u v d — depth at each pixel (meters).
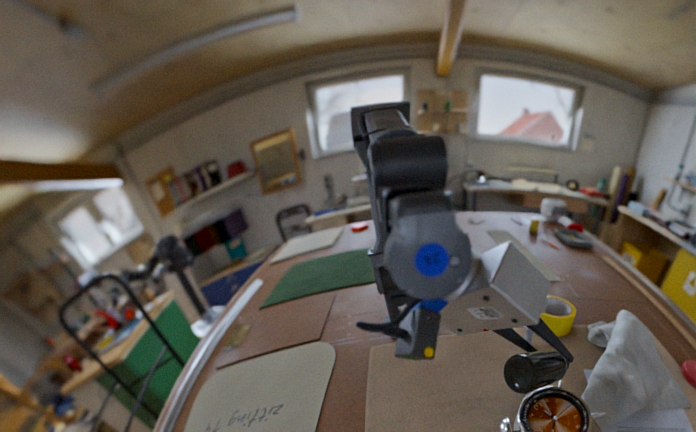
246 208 1.542
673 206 1.894
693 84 0.810
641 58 0.729
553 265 0.786
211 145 0.783
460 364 0.486
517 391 0.318
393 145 0.122
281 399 0.413
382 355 0.488
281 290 0.641
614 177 2.100
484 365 0.489
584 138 1.819
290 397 0.417
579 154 1.998
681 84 0.888
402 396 0.436
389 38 0.629
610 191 2.257
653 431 0.438
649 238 2.263
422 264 0.154
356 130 0.191
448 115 1.480
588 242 0.913
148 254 1.144
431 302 0.220
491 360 0.498
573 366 0.509
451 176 2.081
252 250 1.967
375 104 0.168
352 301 0.598
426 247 0.148
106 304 1.008
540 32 0.660
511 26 0.613
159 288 0.720
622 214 2.018
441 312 0.276
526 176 2.205
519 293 0.217
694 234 1.430
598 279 0.764
